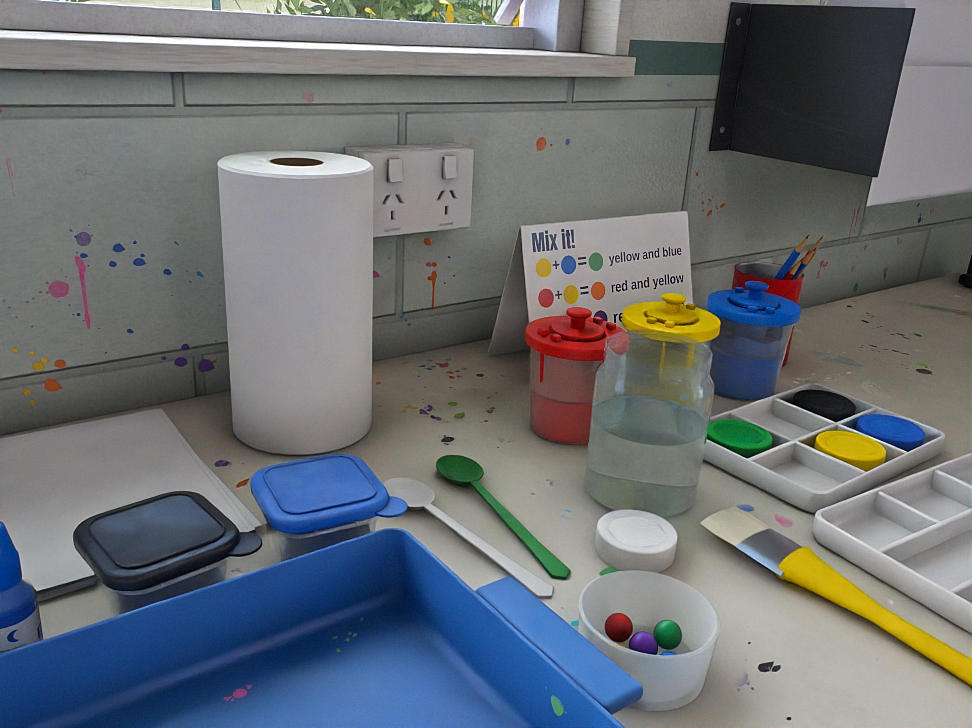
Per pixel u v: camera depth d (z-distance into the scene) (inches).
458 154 31.96
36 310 26.50
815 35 37.88
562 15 36.48
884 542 23.89
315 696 17.40
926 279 58.77
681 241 36.19
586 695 15.25
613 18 35.85
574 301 33.51
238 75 27.73
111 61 24.78
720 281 45.75
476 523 23.79
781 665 19.22
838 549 23.16
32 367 26.97
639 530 22.76
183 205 28.04
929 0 37.09
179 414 28.95
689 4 38.07
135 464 25.17
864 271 53.82
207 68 26.35
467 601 17.93
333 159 26.39
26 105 24.61
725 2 39.31
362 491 20.63
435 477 26.00
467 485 25.67
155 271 28.21
